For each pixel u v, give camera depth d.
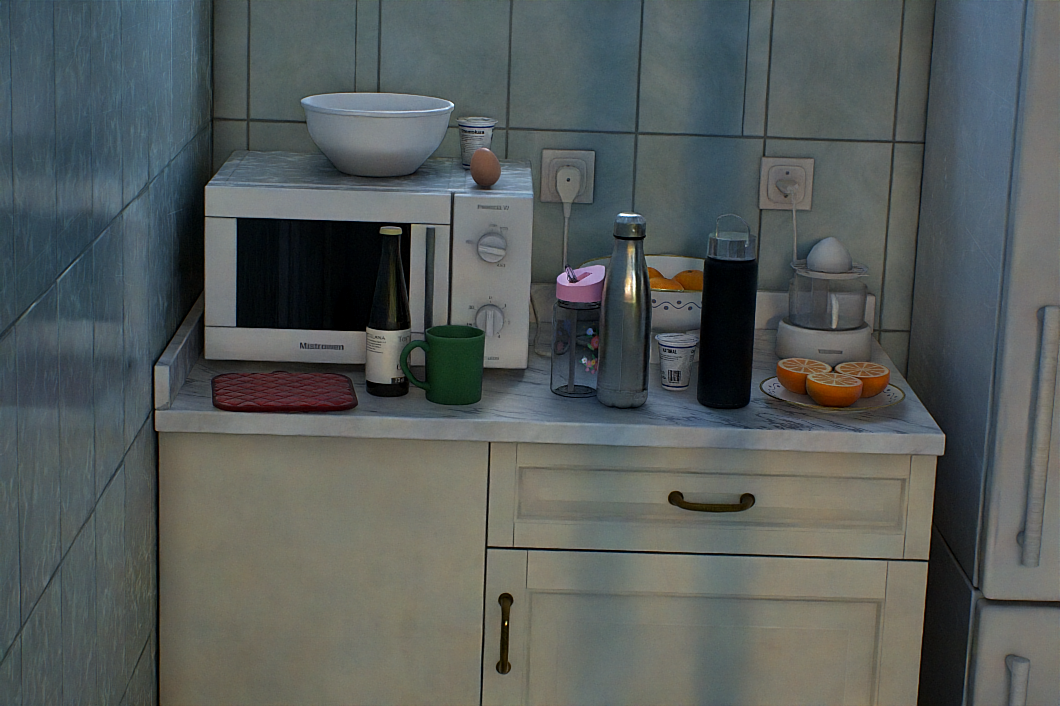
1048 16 2.787
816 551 3.025
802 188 3.488
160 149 2.929
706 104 3.469
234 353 3.147
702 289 3.032
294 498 2.998
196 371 3.139
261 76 3.450
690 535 3.018
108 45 2.510
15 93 2.031
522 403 3.032
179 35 3.071
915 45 3.452
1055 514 2.938
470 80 3.455
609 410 3.012
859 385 3.020
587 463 2.992
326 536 3.011
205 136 3.385
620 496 3.005
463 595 3.033
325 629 3.042
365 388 3.080
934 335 3.342
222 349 3.146
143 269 2.817
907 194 3.505
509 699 3.069
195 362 3.181
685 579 3.032
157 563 3.021
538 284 3.514
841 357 3.254
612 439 2.949
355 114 3.133
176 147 3.076
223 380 3.050
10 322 2.040
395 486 2.996
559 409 3.008
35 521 2.183
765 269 3.531
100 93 2.469
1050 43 2.795
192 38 3.205
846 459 2.996
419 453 2.986
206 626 3.039
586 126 3.474
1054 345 2.823
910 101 3.472
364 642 3.047
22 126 2.065
